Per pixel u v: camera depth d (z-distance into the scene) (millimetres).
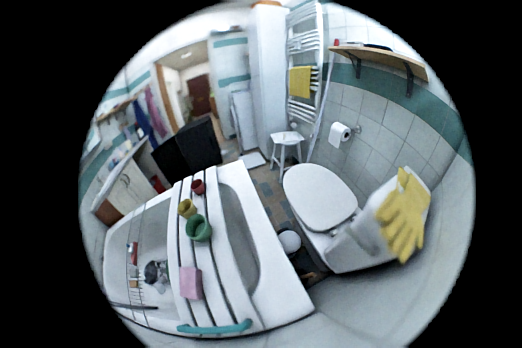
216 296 231
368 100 392
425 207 143
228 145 1908
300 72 587
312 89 618
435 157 178
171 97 2270
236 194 504
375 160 533
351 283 288
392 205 155
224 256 309
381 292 121
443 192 119
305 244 836
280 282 286
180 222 373
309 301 244
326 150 912
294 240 690
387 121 359
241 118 1345
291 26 298
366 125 491
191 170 1410
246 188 501
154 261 550
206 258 300
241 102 1184
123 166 444
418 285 51
